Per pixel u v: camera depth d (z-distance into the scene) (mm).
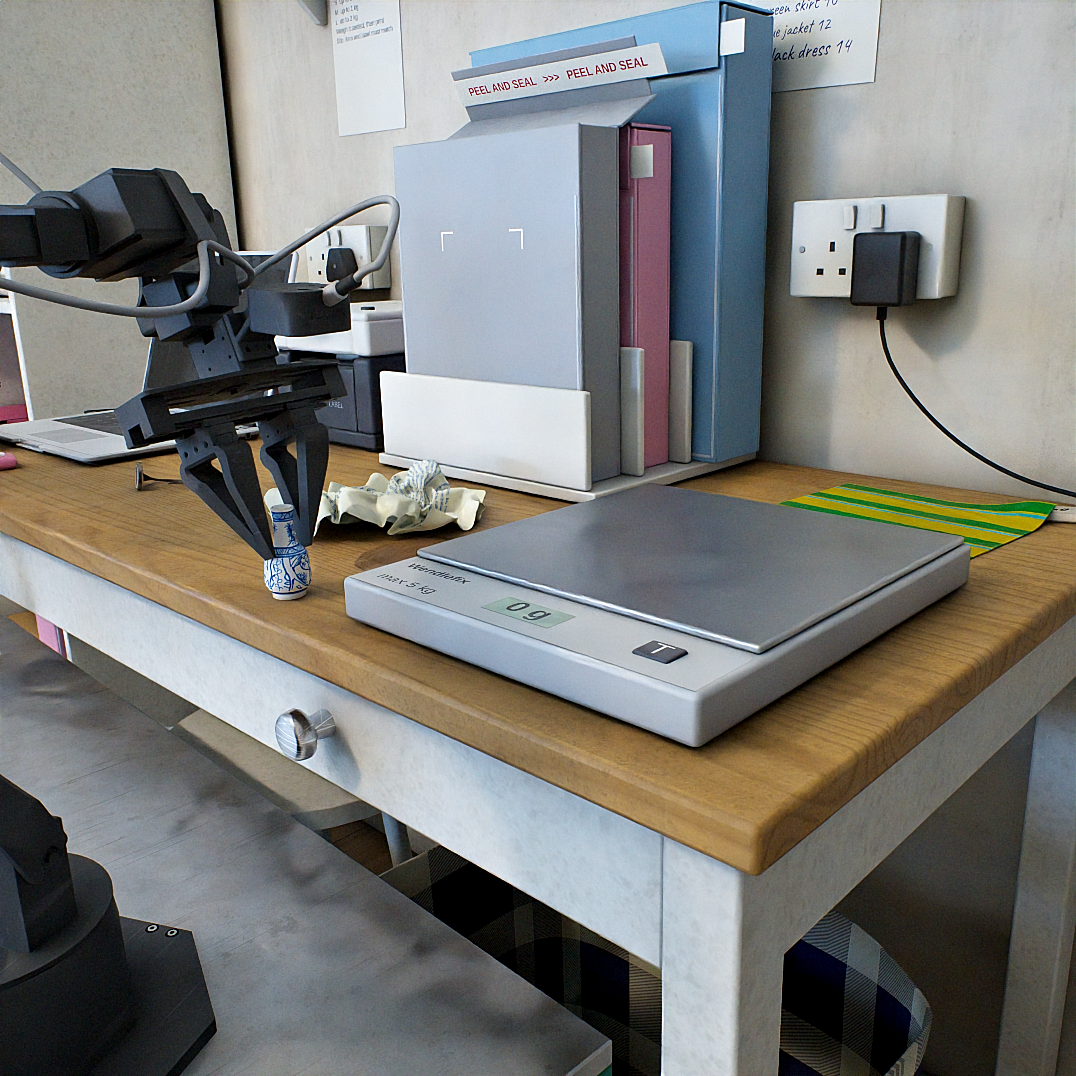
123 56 1470
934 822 1023
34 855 497
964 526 788
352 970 610
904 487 922
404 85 1326
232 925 653
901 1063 708
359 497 804
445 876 980
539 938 1079
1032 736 935
